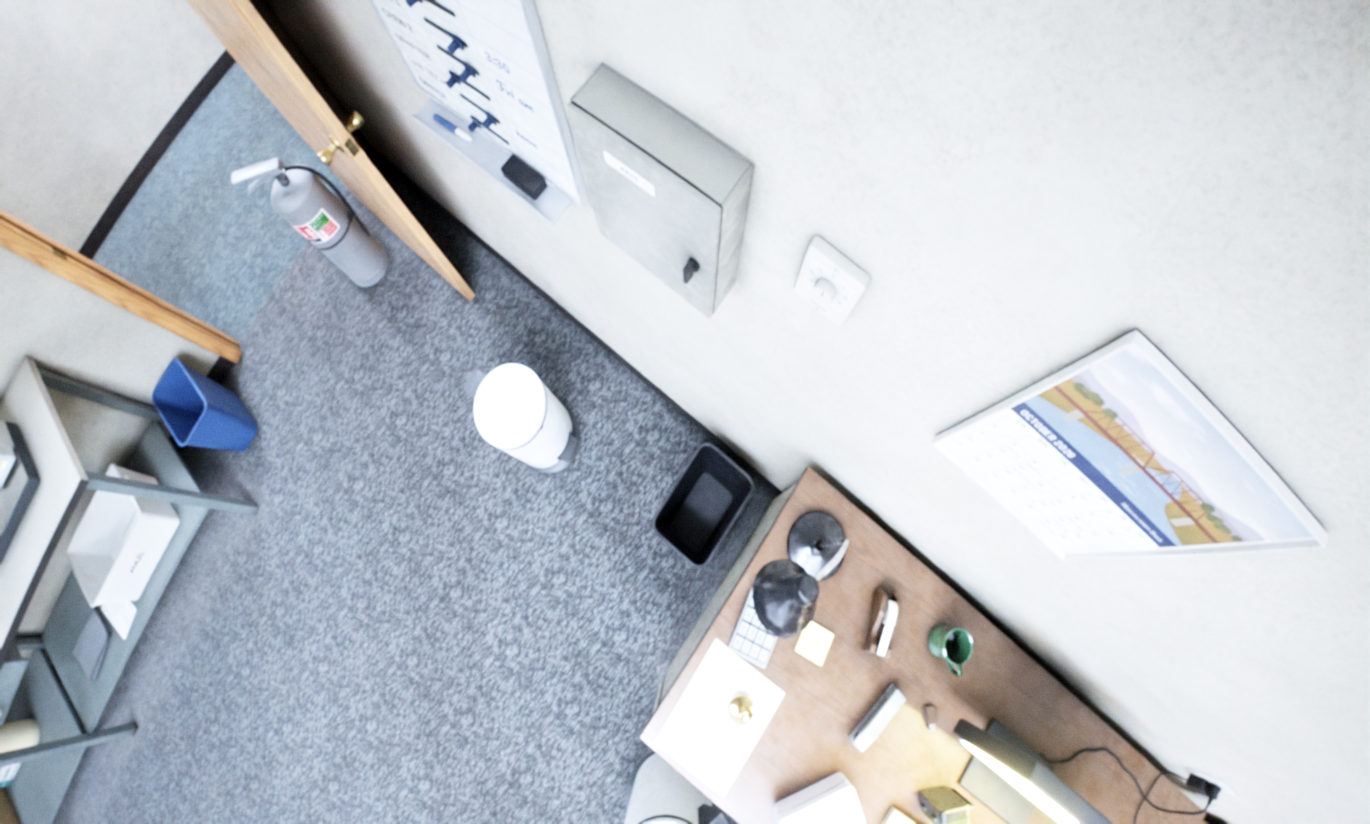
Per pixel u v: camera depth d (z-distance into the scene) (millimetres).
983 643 1268
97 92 2063
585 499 2109
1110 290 403
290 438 2191
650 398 2183
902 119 437
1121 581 726
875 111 451
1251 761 790
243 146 2538
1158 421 447
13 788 1617
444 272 2069
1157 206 319
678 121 647
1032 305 487
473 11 746
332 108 2064
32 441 1281
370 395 2219
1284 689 566
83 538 1680
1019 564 967
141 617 1784
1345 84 179
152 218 2480
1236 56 217
